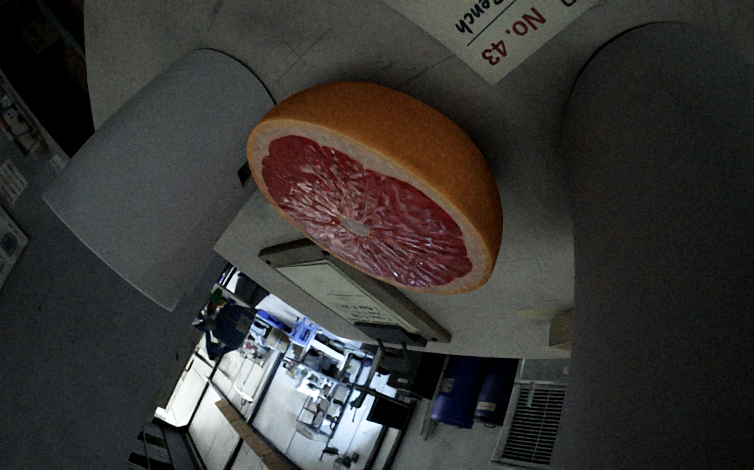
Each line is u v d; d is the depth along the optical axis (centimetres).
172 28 12.7
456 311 28.7
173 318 144.2
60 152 77.1
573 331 6.4
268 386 787.8
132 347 121.5
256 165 12.0
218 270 171.1
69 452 69.3
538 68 9.1
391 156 7.4
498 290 22.7
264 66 13.7
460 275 11.1
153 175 10.2
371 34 10.7
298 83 14.0
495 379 284.7
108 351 110.0
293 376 705.2
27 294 78.9
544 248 16.8
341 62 12.3
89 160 8.6
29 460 45.8
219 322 316.0
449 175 7.8
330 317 49.0
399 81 12.1
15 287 73.5
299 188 11.8
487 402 271.3
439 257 10.7
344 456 477.2
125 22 12.8
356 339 56.0
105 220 8.5
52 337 85.9
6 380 54.6
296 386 492.6
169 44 13.9
